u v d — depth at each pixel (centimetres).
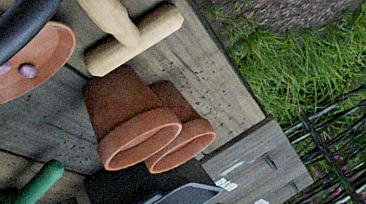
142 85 85.3
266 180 249.9
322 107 485.0
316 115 510.2
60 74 78.7
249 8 341.0
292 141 515.9
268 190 273.6
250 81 387.1
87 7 63.9
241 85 121.6
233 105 129.4
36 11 41.3
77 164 108.2
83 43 75.6
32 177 95.5
